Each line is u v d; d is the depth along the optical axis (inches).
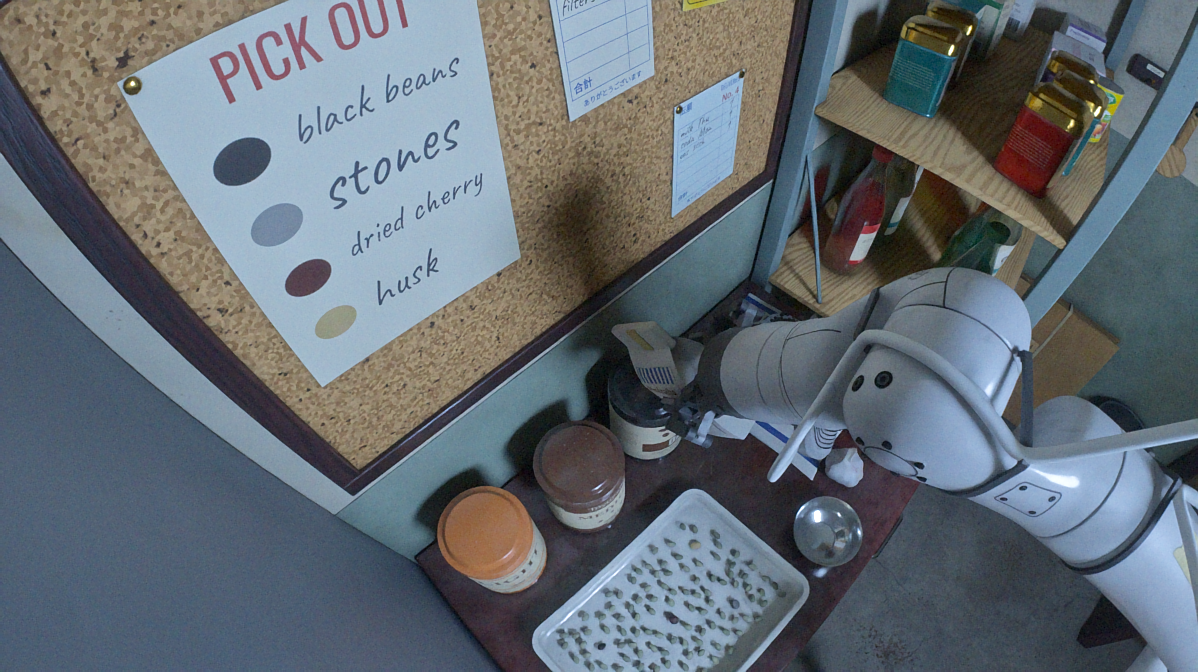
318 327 13.22
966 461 6.79
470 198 14.52
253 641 7.45
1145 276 41.02
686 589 24.47
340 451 16.81
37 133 5.69
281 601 9.70
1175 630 5.20
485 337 19.06
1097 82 19.74
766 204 32.45
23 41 4.79
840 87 26.67
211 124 8.31
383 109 10.94
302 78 9.14
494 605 24.80
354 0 8.86
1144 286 41.61
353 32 9.30
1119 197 15.07
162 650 5.05
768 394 12.26
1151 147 12.87
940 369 6.93
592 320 25.24
